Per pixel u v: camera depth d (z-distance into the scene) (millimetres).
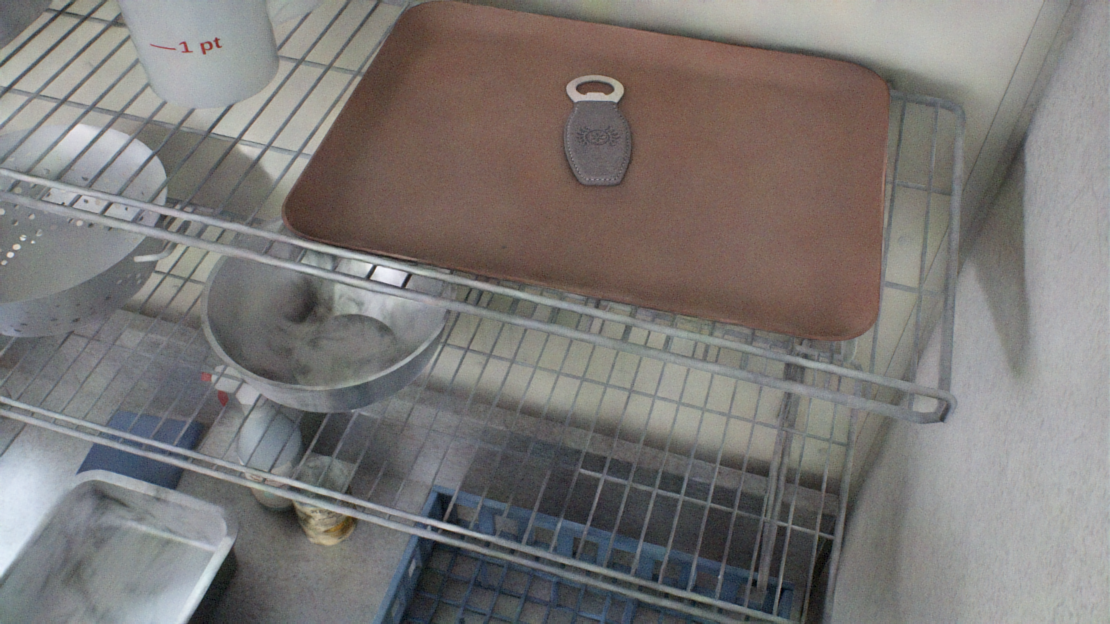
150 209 695
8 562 1300
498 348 1291
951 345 658
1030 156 815
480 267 688
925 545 855
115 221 719
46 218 1158
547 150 774
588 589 1384
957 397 868
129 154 1123
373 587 1394
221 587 1365
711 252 705
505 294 649
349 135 770
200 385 1487
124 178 1147
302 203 715
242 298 1054
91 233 1158
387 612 1271
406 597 1343
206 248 707
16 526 1445
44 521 1340
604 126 787
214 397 1501
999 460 696
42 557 1341
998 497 677
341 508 953
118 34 1082
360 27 886
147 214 1146
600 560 1388
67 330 1030
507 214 726
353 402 957
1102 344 552
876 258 679
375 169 756
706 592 1374
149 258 1003
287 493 963
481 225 718
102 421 1567
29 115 1227
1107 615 463
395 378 957
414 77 832
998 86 829
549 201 736
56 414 988
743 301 675
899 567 938
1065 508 548
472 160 765
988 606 642
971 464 768
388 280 1108
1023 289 740
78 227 1160
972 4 786
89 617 1356
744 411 1237
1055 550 548
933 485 879
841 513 960
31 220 1153
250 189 1205
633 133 789
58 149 1136
